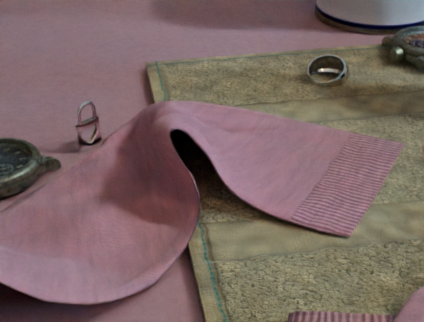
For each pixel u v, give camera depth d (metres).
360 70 0.430
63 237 0.307
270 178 0.333
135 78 0.436
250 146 0.356
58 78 0.439
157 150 0.329
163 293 0.282
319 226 0.304
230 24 0.503
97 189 0.334
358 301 0.270
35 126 0.391
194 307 0.275
